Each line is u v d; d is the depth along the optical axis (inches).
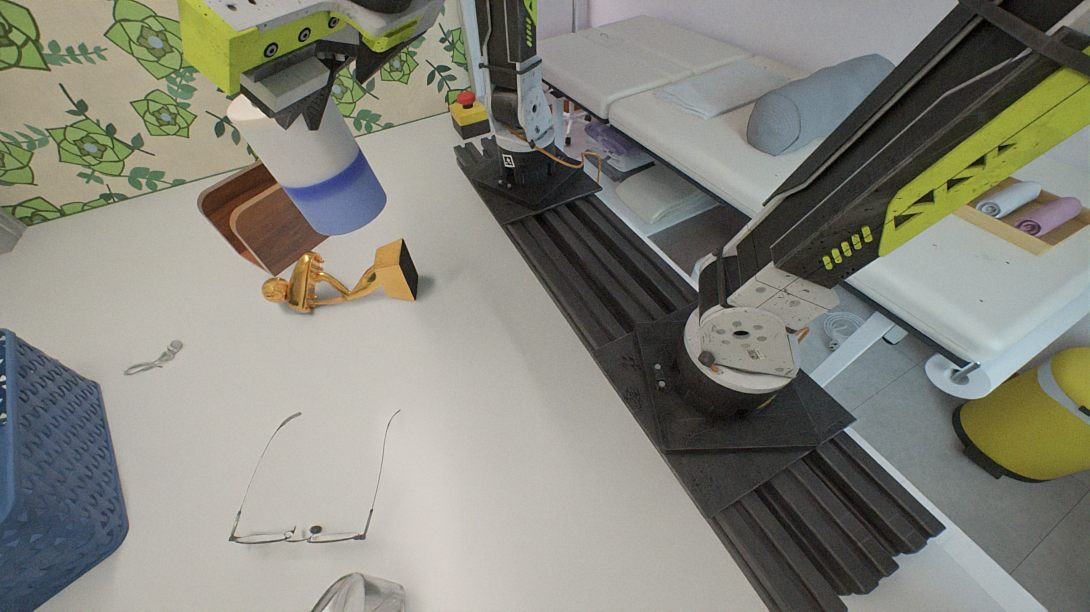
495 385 18.34
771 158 40.72
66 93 25.53
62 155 27.46
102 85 26.02
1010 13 6.06
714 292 11.39
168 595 13.77
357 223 13.86
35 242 27.91
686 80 52.42
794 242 8.76
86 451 17.18
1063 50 5.16
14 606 13.14
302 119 11.06
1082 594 36.83
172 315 22.49
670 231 73.47
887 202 7.32
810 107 37.35
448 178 30.09
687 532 14.06
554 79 61.69
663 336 16.74
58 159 27.50
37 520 12.35
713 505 12.98
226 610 13.39
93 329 22.16
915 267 29.94
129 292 23.96
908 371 52.41
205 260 25.49
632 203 66.97
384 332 20.77
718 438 13.82
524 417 17.23
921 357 53.63
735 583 13.03
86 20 23.85
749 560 12.39
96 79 25.71
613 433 16.54
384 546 14.34
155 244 26.92
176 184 31.65
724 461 13.86
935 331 28.44
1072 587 37.20
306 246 25.11
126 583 14.08
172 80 27.38
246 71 7.04
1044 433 38.79
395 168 31.52
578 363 18.84
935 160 6.58
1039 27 5.57
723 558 13.50
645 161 71.15
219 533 14.96
